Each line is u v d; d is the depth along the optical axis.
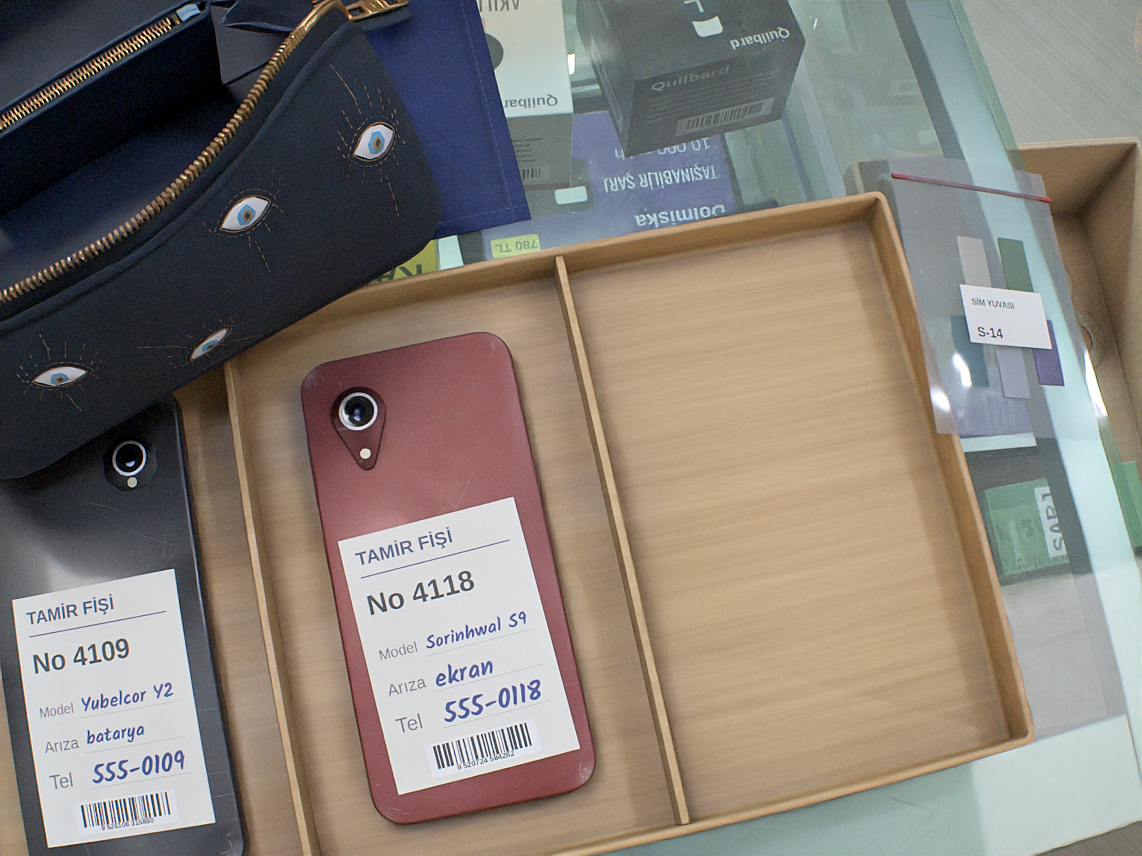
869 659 0.439
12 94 0.481
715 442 0.459
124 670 0.425
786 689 0.437
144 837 0.411
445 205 0.484
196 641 0.428
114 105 0.439
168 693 0.423
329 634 0.440
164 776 0.415
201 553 0.444
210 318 0.392
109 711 0.421
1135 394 1.135
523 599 0.433
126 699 0.422
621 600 0.444
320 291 0.432
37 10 0.497
